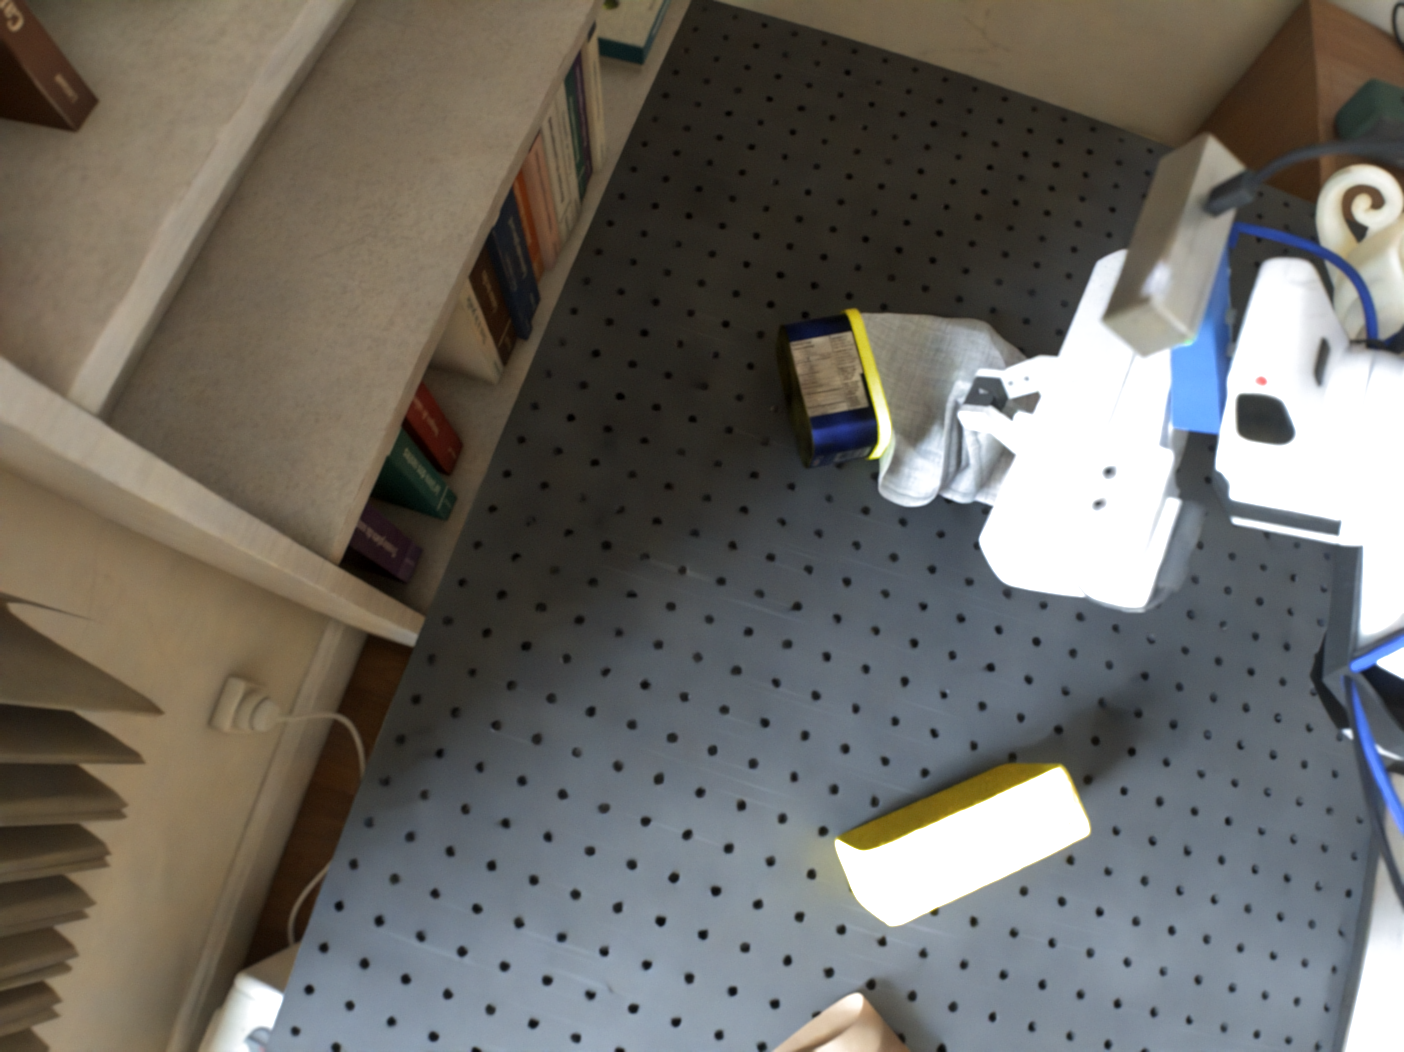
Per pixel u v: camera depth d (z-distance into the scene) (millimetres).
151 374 592
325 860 1164
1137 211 602
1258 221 610
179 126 329
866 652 499
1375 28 877
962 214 589
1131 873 473
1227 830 483
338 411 593
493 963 440
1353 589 366
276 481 576
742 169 588
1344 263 375
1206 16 989
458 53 688
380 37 689
